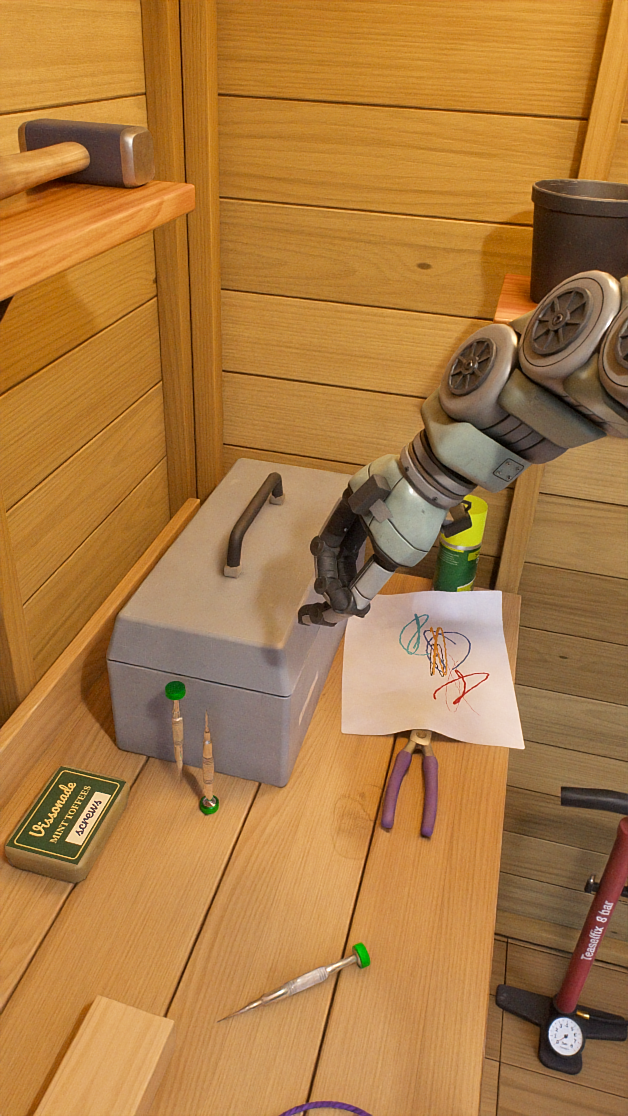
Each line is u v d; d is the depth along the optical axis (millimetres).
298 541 965
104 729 950
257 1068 649
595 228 831
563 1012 1514
